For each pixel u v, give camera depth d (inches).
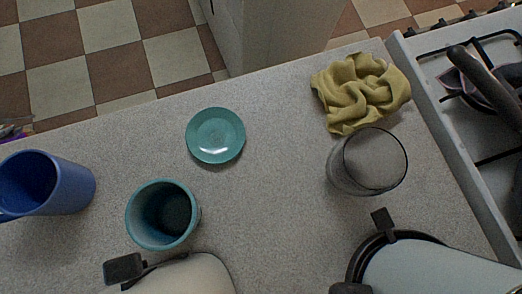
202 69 58.82
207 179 17.34
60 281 15.51
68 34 60.04
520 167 17.33
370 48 20.37
